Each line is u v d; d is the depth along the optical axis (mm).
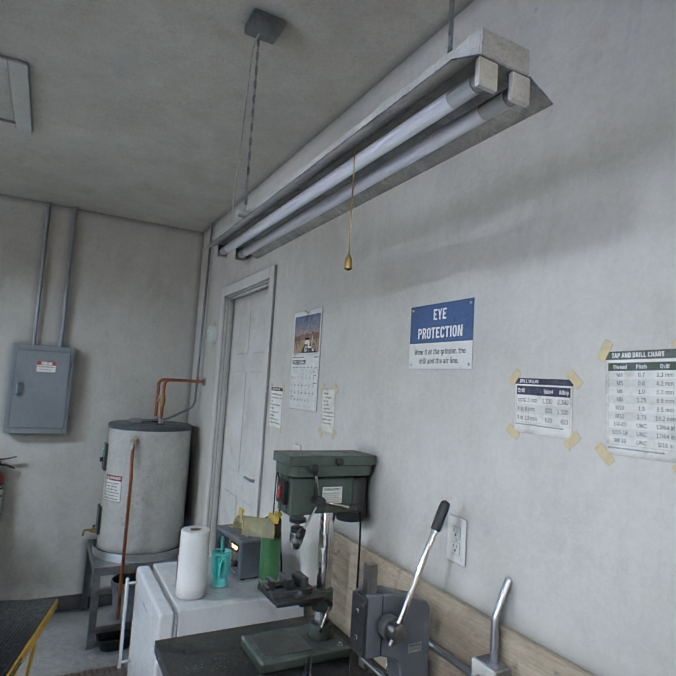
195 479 3717
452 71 724
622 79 1103
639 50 1076
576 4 1226
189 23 1727
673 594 919
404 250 1739
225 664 1548
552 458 1162
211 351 3678
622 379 1038
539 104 769
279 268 2704
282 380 2527
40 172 3122
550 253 1221
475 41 708
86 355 3767
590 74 1173
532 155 1297
